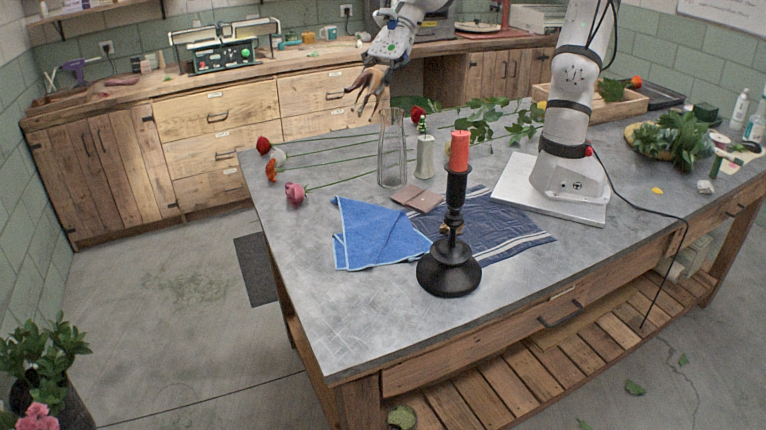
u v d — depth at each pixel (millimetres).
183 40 2144
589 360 1387
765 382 1376
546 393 1289
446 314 749
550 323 938
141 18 2349
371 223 971
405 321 738
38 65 2176
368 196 1097
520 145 1345
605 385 1512
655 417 1352
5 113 1673
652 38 2832
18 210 1667
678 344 1636
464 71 2861
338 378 659
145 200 2317
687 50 2589
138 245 2362
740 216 1541
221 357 1698
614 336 1467
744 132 1411
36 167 1980
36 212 1869
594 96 1766
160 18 2404
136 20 2341
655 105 1641
